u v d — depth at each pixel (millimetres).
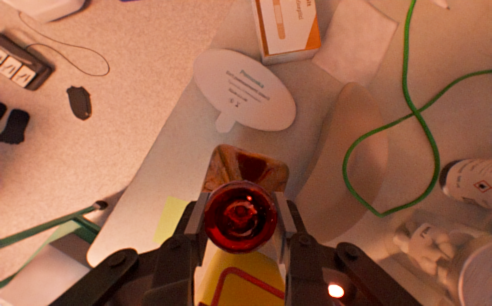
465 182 268
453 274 206
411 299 61
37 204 1124
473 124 306
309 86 288
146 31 1118
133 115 1133
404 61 291
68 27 1095
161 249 74
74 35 1098
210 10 1135
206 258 289
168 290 55
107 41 1108
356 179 289
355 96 260
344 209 279
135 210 280
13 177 1111
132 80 1125
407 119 300
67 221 915
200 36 1138
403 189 304
